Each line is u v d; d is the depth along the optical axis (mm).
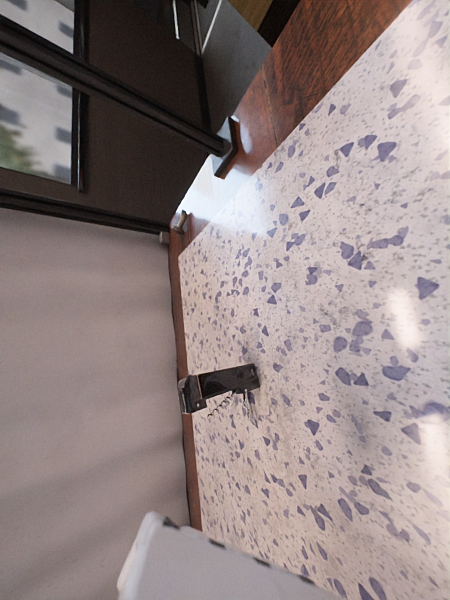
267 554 244
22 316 385
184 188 1517
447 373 114
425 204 121
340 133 162
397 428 134
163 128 259
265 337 241
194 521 450
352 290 157
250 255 263
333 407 172
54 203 418
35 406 369
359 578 155
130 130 1351
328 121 171
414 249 126
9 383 351
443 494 116
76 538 361
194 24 2092
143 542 70
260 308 248
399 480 133
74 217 449
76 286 439
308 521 194
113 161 1238
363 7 148
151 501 441
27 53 180
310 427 191
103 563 378
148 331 508
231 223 299
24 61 182
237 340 291
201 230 392
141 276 532
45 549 337
